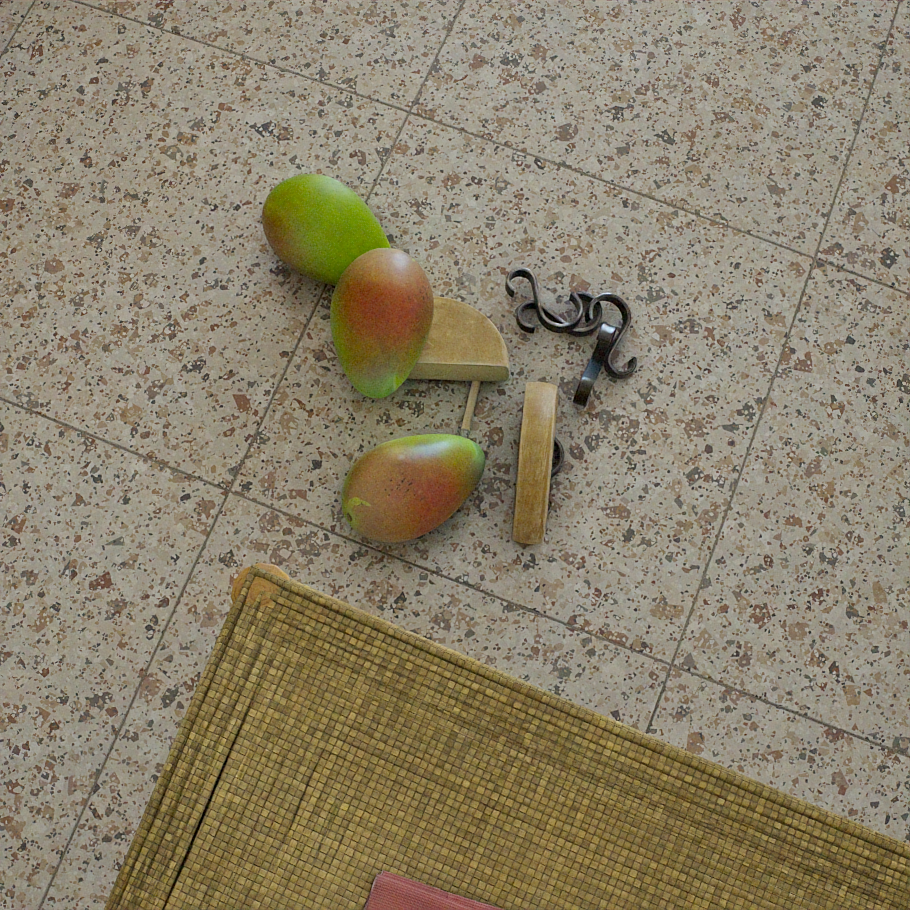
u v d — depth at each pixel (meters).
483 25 1.437
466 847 0.755
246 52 1.426
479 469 1.243
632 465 1.294
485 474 1.290
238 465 1.291
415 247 1.359
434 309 1.308
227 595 1.254
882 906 0.745
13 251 1.356
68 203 1.372
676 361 1.325
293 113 1.403
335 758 0.769
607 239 1.363
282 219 1.283
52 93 1.411
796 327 1.337
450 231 1.364
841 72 1.425
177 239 1.360
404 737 0.773
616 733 0.773
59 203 1.372
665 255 1.358
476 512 1.279
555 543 1.271
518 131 1.399
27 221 1.366
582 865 0.752
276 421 1.304
